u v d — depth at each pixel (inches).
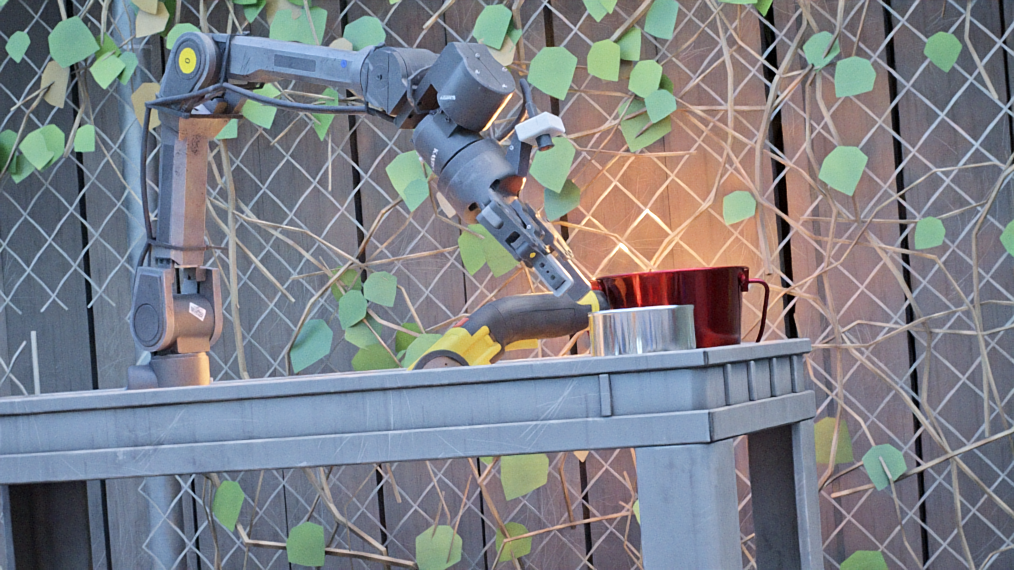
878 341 118.19
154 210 137.19
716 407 96.25
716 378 96.58
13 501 120.26
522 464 124.11
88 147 134.07
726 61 120.69
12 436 104.01
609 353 96.90
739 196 121.08
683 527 95.00
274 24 130.96
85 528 121.50
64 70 135.94
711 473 94.91
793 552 110.80
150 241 112.27
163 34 134.27
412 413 98.57
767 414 102.62
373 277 128.56
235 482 131.74
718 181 121.10
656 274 105.71
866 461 117.38
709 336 106.13
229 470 100.75
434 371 98.06
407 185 127.45
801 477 108.18
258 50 108.04
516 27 124.71
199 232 112.54
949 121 117.95
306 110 105.85
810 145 118.91
